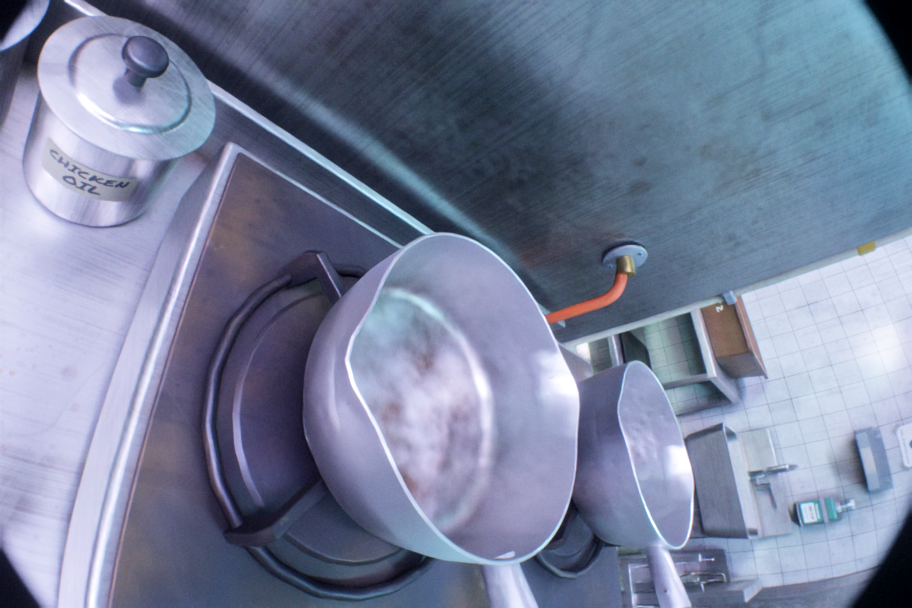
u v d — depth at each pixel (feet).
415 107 1.323
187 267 0.832
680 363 7.218
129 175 0.896
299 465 0.851
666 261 2.010
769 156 1.441
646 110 1.312
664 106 1.295
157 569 0.611
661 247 1.918
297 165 1.382
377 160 1.507
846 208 1.646
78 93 0.758
